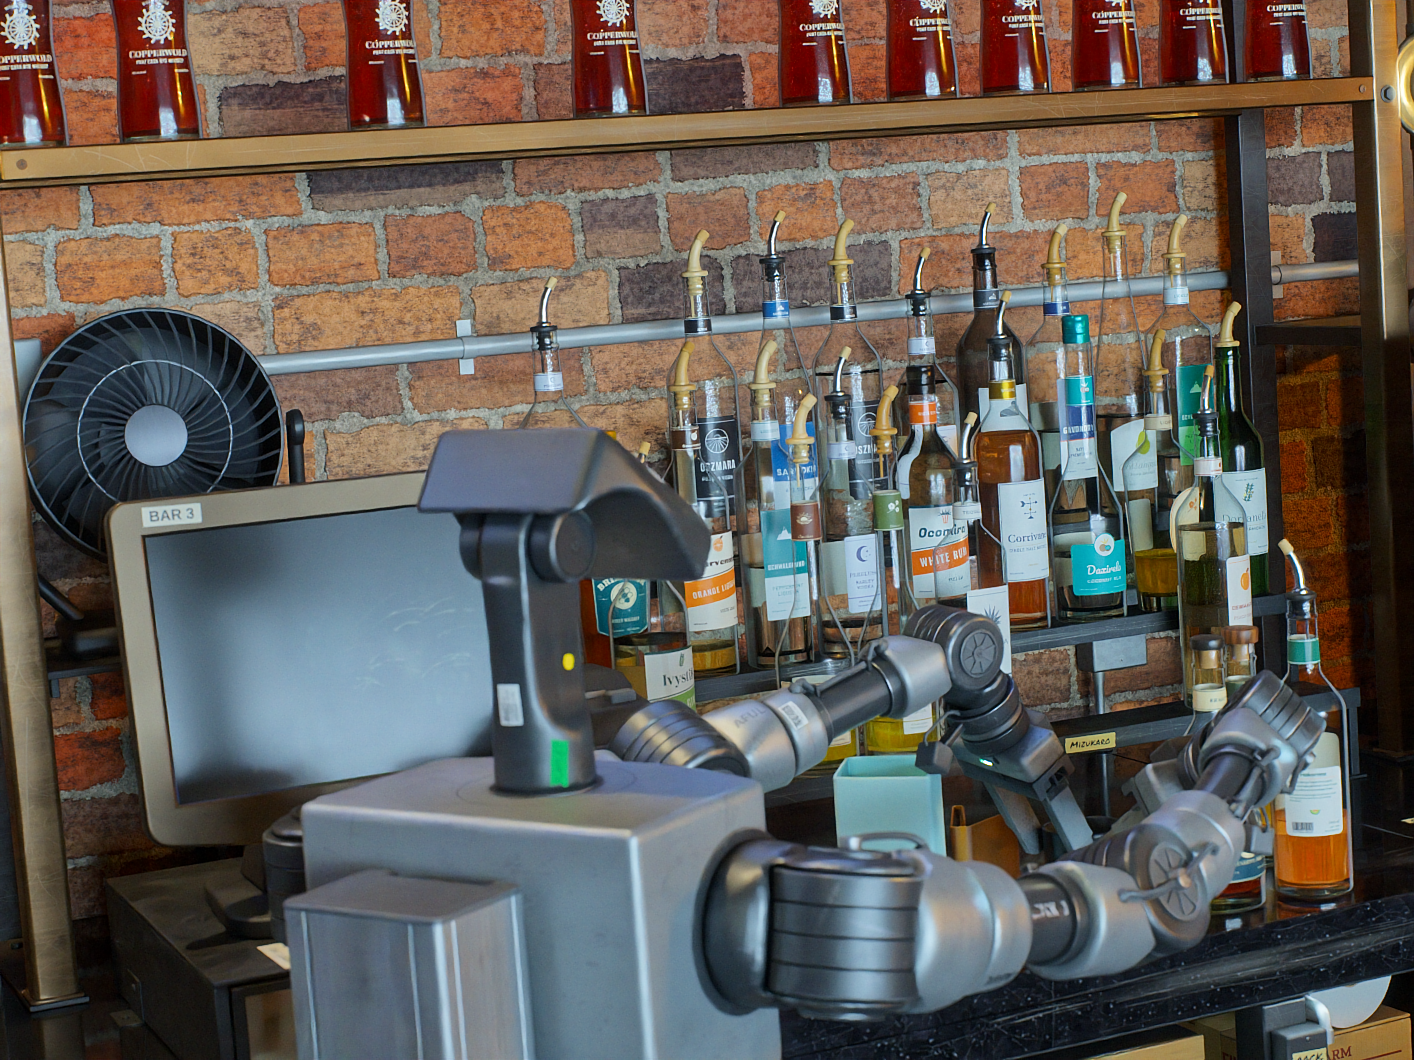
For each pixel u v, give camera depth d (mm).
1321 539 3487
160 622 2266
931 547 2975
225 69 2847
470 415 2991
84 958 2687
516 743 1830
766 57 3107
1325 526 3488
